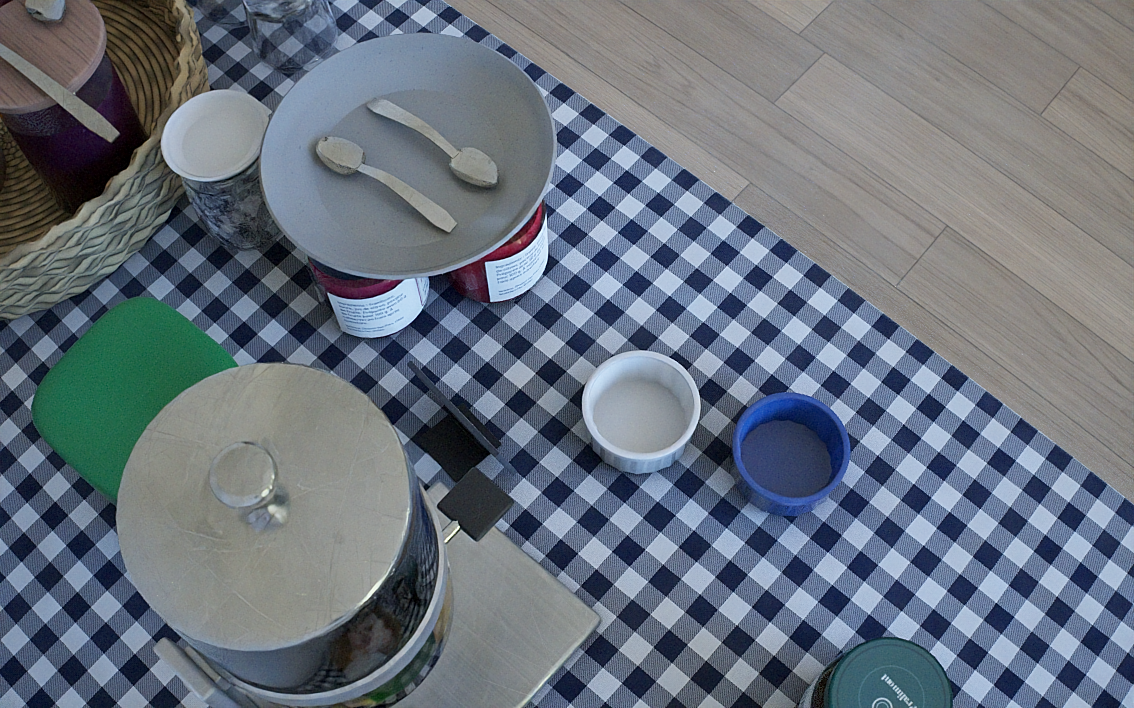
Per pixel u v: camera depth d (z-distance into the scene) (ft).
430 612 1.658
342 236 2.527
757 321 2.834
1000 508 2.643
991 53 6.197
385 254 2.503
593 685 2.499
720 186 5.857
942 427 2.723
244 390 1.505
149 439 1.483
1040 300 5.599
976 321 5.556
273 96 3.112
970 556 2.600
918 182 5.865
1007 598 2.560
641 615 2.558
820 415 2.630
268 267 2.904
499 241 2.452
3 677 2.501
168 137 2.651
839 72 6.138
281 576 1.402
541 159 2.561
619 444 2.697
